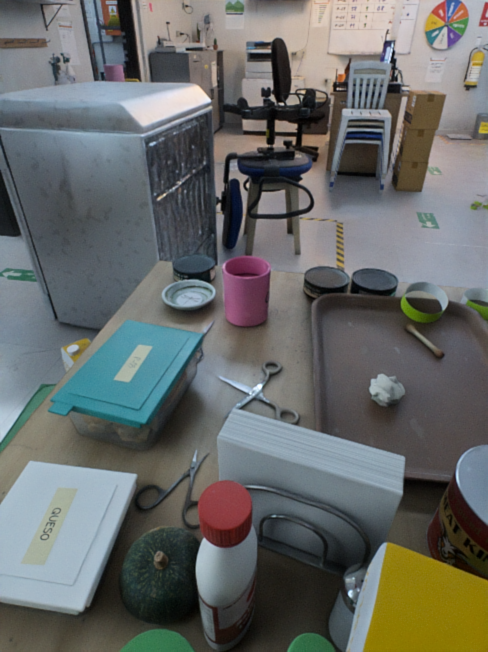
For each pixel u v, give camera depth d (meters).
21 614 0.346
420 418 0.521
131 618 0.344
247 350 0.640
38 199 1.594
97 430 0.496
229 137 5.833
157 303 0.754
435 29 5.284
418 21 5.306
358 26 5.442
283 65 4.390
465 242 2.811
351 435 0.498
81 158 1.452
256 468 0.341
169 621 0.324
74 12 3.249
